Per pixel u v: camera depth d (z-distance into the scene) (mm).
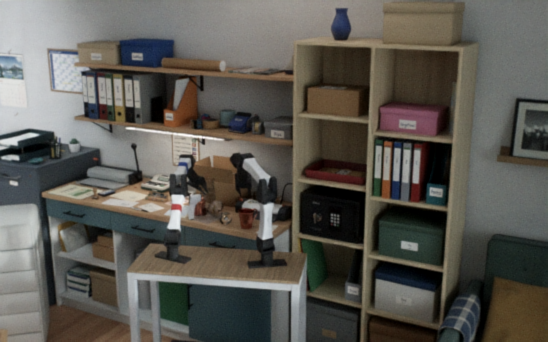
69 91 4936
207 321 4003
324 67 3883
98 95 4430
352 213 3649
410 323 3732
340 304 3915
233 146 4357
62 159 4610
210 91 4343
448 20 3182
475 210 3675
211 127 4127
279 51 4032
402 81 3676
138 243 4470
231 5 4118
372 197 3550
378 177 3523
